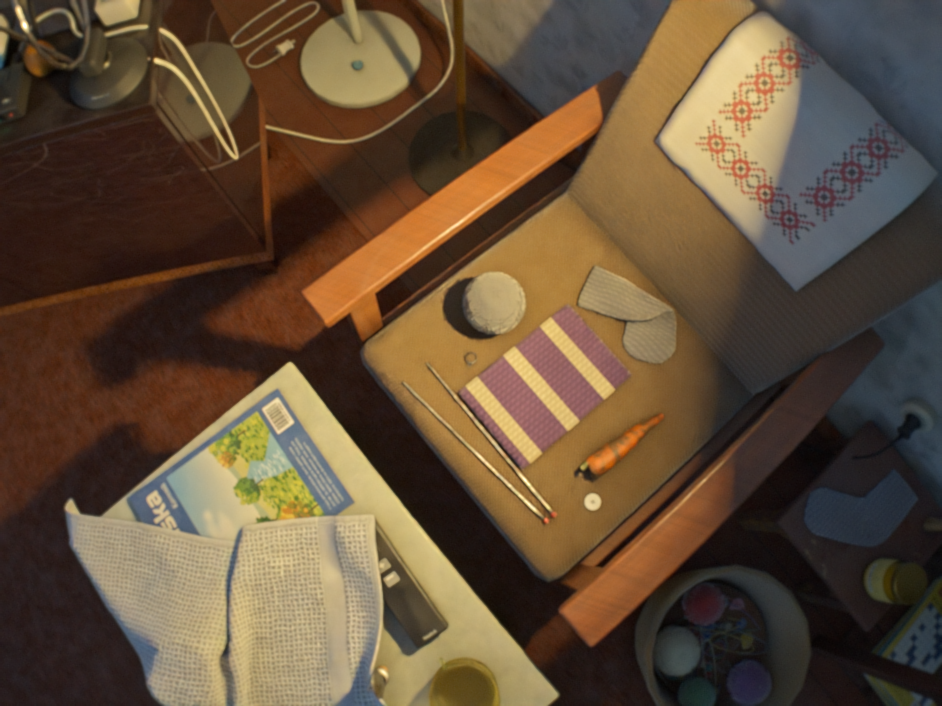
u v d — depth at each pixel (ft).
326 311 2.724
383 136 5.091
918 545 3.443
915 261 2.122
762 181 2.477
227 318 4.690
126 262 3.871
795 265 2.574
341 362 4.603
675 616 3.840
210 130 3.275
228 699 2.469
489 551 4.272
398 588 2.618
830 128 2.135
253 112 4.275
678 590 3.562
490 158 2.955
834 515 3.474
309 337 4.651
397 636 2.635
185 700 2.358
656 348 3.248
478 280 3.095
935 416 3.241
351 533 2.661
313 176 5.003
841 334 2.589
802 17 2.382
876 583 3.232
